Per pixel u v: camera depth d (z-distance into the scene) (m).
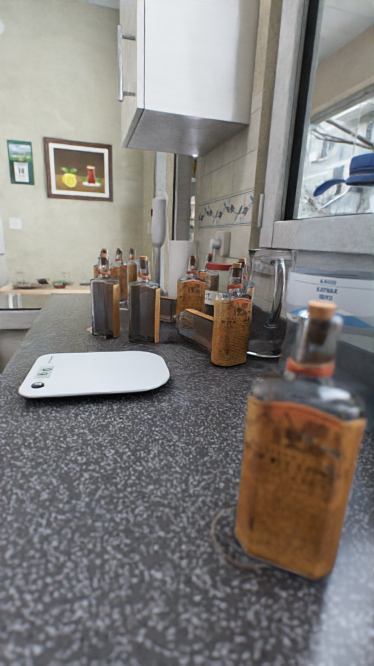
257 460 0.220
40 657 0.181
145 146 1.225
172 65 0.863
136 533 0.260
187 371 0.588
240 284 0.586
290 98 0.798
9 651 0.184
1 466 0.329
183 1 0.832
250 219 0.977
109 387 0.472
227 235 1.110
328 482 0.204
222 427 0.414
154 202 1.231
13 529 0.260
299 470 0.210
